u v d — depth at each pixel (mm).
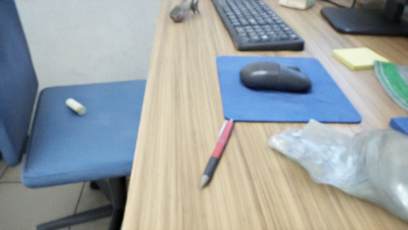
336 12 950
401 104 555
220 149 427
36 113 1053
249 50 723
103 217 1207
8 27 908
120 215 1184
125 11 1413
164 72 627
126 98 1116
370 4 1097
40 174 831
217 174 402
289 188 387
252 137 467
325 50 747
